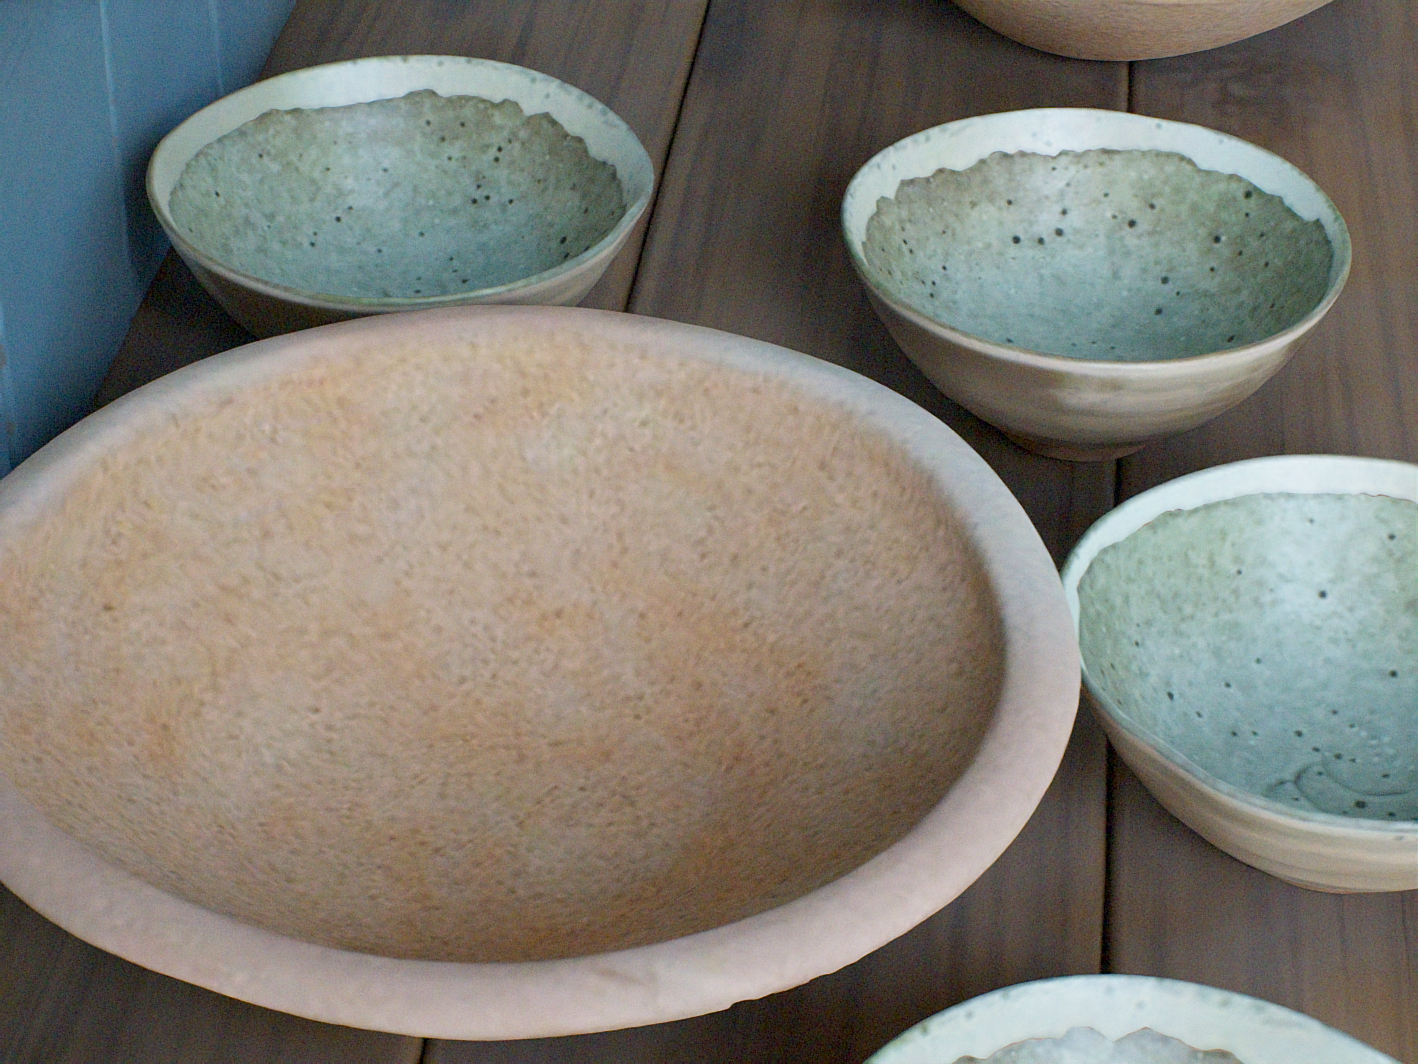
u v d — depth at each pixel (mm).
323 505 724
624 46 1008
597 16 1024
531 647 724
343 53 999
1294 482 726
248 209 854
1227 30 952
